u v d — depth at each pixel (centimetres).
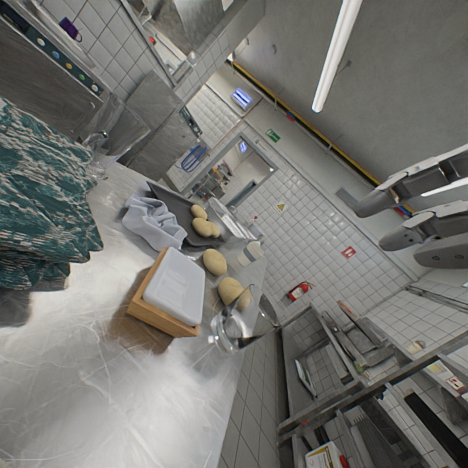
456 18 104.8
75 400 11.1
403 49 133.0
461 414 108.7
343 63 175.8
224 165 582.7
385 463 80.5
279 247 287.9
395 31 129.7
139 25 149.4
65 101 109.0
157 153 184.8
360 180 260.8
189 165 353.8
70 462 9.5
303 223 279.8
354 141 234.9
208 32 197.3
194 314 20.6
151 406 14.1
